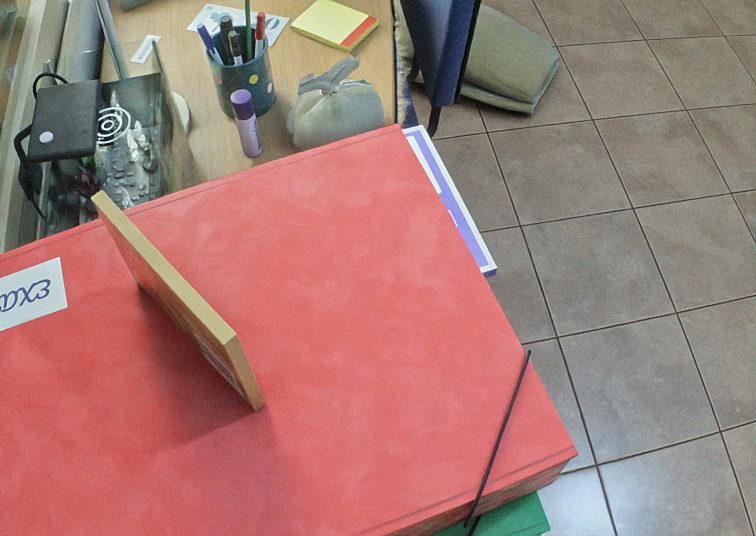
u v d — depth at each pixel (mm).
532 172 1929
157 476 365
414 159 478
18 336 410
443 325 412
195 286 428
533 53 1993
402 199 460
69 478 363
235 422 382
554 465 367
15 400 388
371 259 437
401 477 365
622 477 1497
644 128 2016
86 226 454
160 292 369
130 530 349
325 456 372
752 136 2009
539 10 2287
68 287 429
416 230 448
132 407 386
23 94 744
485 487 361
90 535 346
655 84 2113
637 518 1447
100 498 358
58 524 349
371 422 382
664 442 1535
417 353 403
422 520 353
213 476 366
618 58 2170
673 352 1650
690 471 1497
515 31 2010
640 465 1509
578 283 1751
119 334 411
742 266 1772
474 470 366
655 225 1839
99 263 438
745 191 1900
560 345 1666
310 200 461
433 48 1190
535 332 1684
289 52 997
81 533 347
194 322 340
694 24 2275
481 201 1879
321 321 415
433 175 790
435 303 420
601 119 2032
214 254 440
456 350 404
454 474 365
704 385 1603
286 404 388
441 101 1230
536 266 1777
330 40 994
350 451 373
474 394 389
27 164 629
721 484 1477
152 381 395
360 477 365
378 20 1031
